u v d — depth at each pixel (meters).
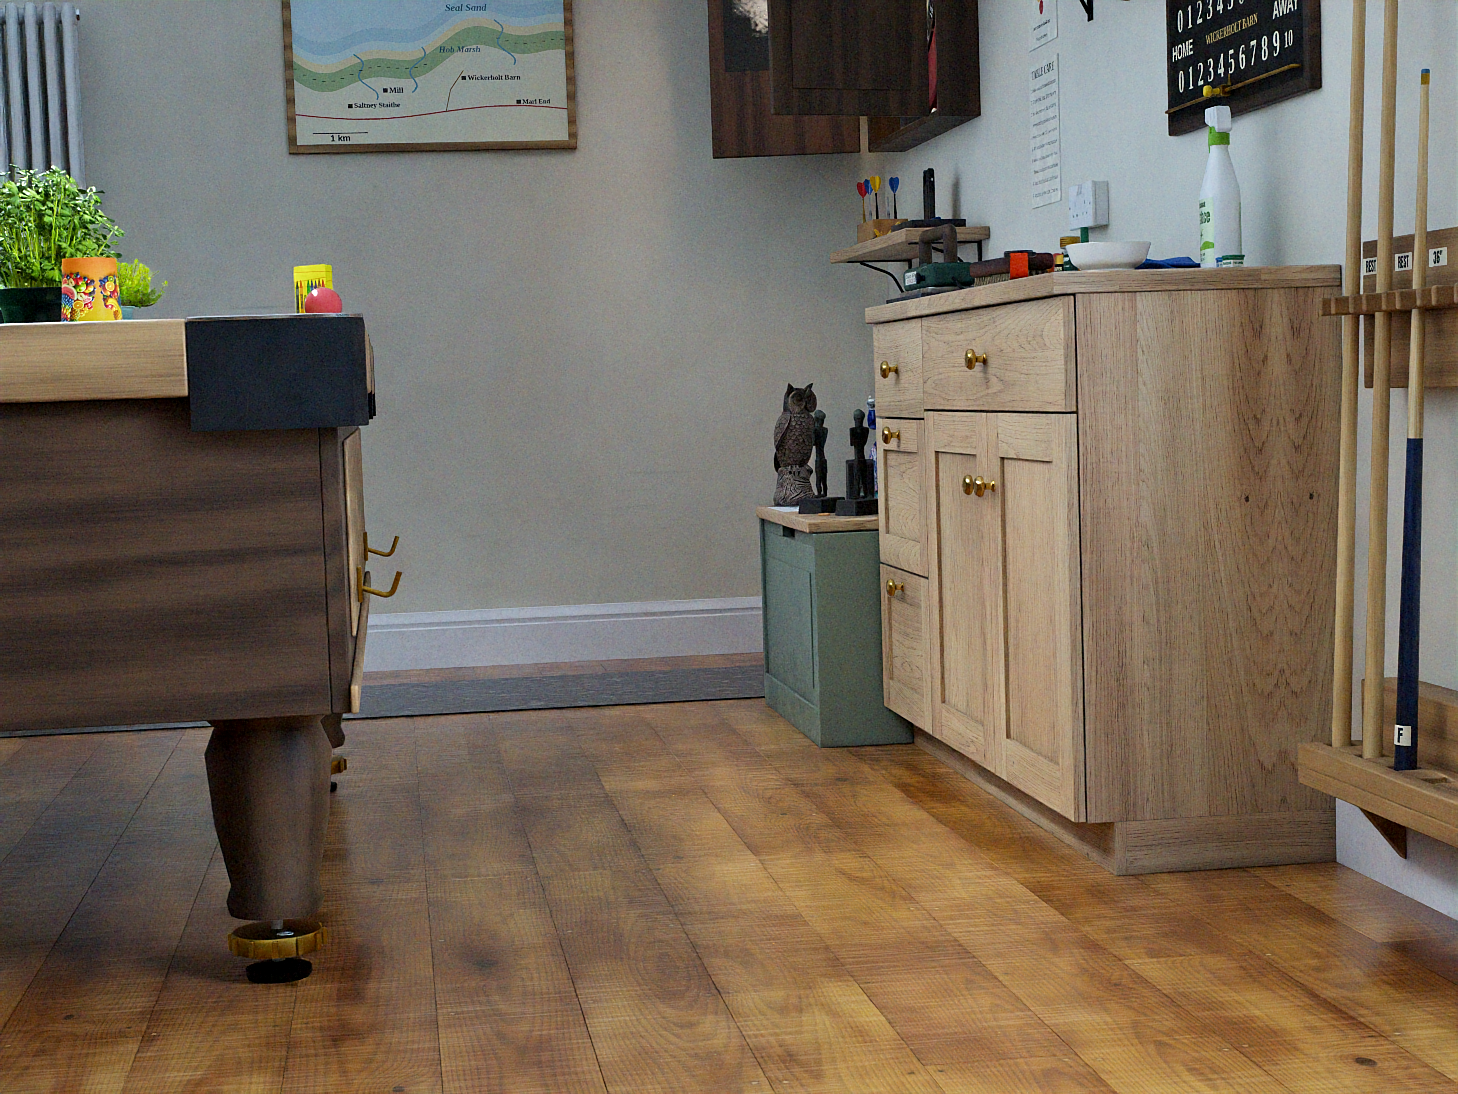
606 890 3.361
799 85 5.133
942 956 2.910
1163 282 3.288
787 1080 2.412
